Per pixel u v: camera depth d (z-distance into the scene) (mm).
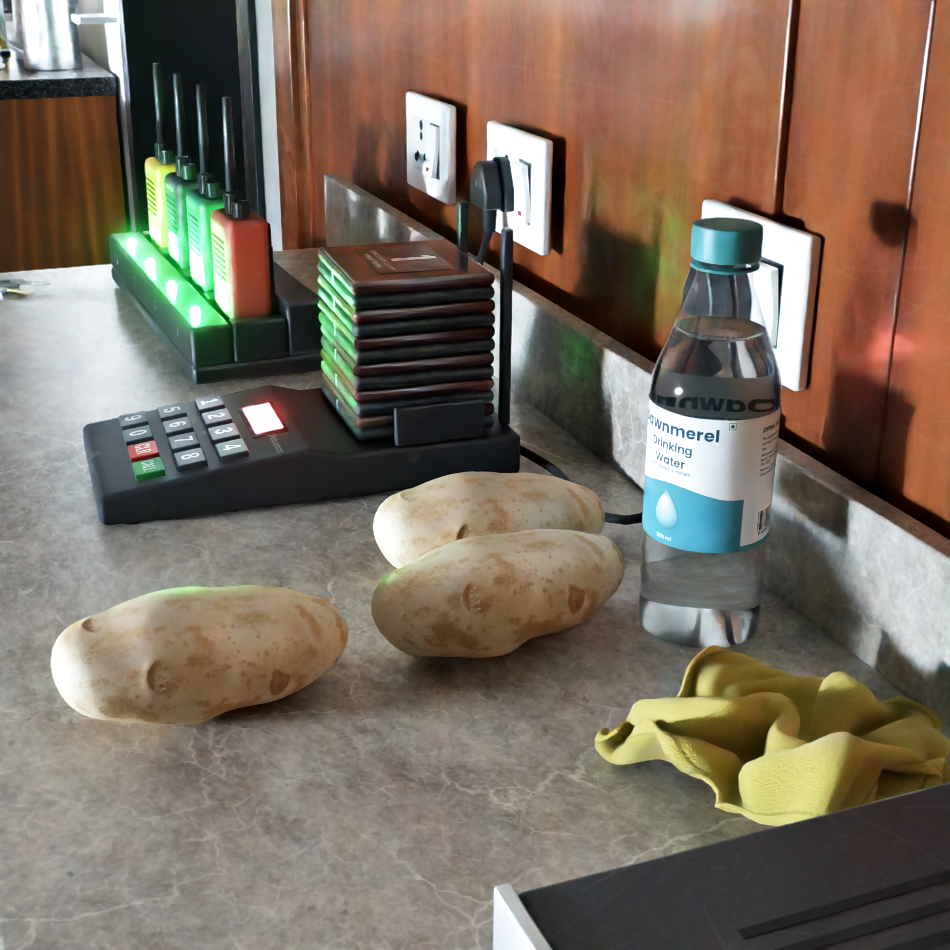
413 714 658
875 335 706
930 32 641
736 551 690
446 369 896
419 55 1301
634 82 925
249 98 1873
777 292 762
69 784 604
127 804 591
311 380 1117
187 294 1166
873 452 720
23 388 1093
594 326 1030
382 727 647
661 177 908
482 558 682
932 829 451
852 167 705
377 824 579
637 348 971
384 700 669
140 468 857
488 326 894
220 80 2938
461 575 674
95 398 1073
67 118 3052
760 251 658
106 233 3169
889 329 695
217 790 601
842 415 741
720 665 652
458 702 668
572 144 1024
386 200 1451
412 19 1306
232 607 640
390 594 672
